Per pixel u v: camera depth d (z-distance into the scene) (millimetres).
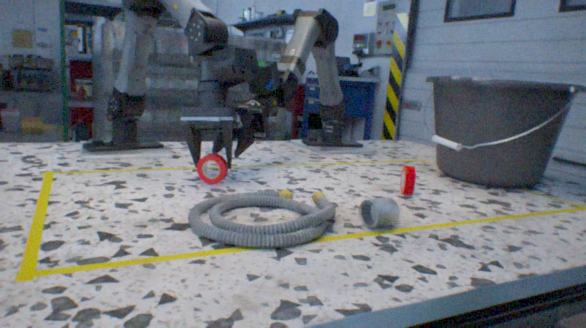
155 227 616
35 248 522
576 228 744
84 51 3607
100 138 2994
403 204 816
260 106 920
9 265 477
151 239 574
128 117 1131
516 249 628
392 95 3562
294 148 1338
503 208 836
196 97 2843
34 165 915
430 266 550
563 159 2343
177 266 502
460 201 865
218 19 855
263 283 476
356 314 428
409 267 543
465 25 3019
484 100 943
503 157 962
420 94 3339
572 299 614
